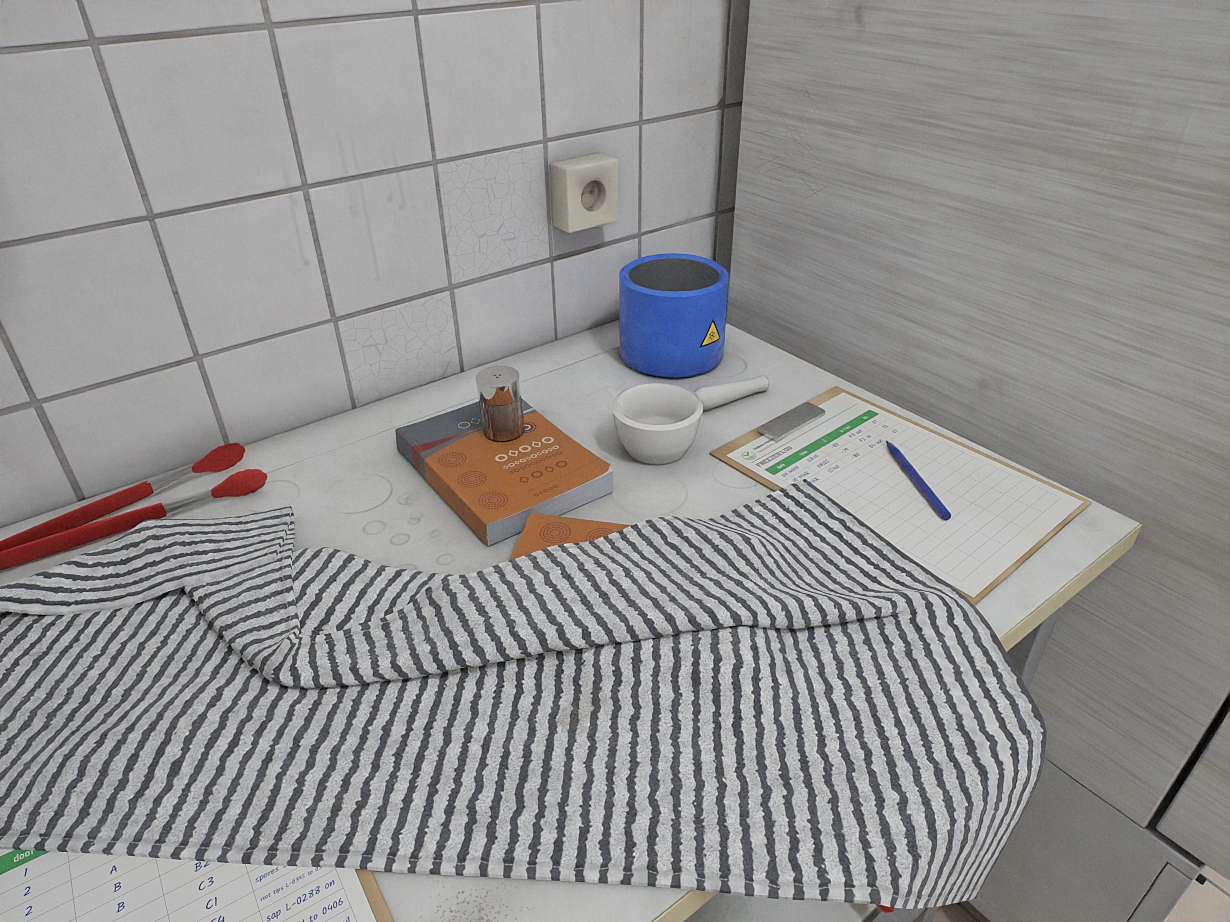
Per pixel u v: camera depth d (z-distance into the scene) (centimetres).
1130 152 75.7
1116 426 85.6
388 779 58.6
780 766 59.1
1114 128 76.0
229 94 78.4
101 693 65.1
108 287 79.5
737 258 121.0
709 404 98.7
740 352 112.7
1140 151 75.0
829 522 81.5
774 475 88.5
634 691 63.9
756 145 110.6
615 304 120.6
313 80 82.4
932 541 79.4
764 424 95.3
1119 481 87.5
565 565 70.6
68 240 75.8
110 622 71.4
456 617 66.5
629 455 92.3
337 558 74.0
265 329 90.7
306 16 79.5
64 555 79.3
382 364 101.5
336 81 83.7
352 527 82.4
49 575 74.0
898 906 52.5
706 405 98.7
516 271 107.6
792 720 61.9
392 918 50.9
